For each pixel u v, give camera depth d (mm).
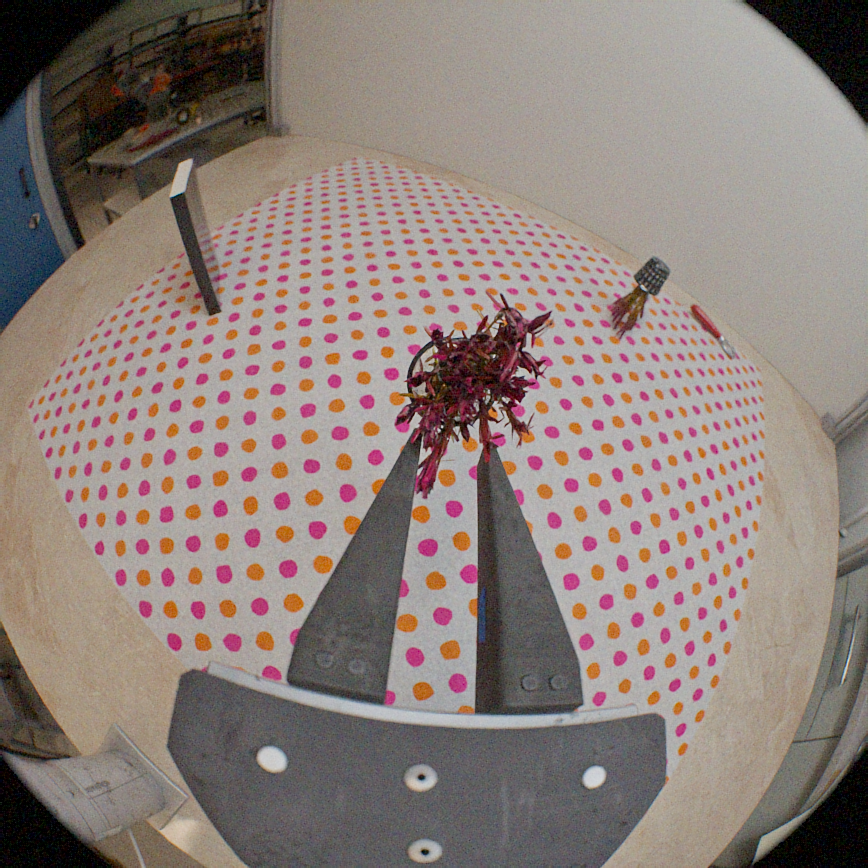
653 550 397
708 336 615
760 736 259
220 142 2111
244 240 577
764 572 396
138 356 439
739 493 451
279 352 466
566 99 505
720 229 525
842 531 498
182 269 532
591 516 410
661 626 353
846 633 344
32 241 447
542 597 96
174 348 452
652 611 361
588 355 527
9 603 227
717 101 311
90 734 191
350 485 396
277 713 57
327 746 54
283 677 295
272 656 304
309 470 398
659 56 306
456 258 596
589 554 389
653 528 411
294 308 504
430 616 343
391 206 662
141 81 935
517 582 100
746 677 317
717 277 607
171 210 641
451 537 383
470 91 586
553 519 404
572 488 424
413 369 219
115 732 205
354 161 770
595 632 347
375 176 729
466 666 323
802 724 298
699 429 495
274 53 599
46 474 336
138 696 247
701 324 630
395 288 543
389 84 642
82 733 185
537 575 103
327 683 69
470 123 659
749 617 362
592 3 265
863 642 260
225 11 2680
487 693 80
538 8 332
